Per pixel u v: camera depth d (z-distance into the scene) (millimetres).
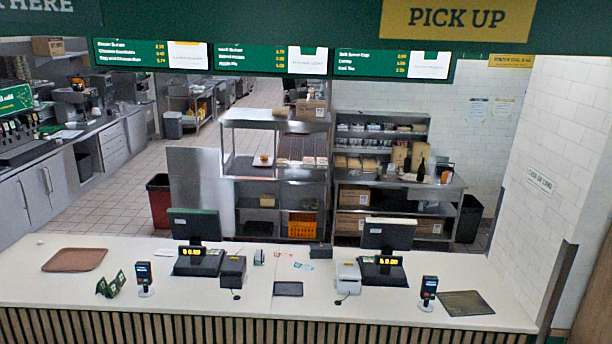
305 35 1663
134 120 6889
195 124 8609
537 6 1592
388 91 4506
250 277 2548
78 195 5451
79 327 2367
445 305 2361
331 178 4946
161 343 2394
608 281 1935
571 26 1616
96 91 6123
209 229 2509
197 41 1688
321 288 2469
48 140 4835
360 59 3469
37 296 2321
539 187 2264
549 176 2183
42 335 2401
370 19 1630
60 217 4983
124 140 6655
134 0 1636
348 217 4449
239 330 2335
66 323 2358
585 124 1925
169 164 4086
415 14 1614
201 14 1647
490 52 1664
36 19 1676
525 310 2361
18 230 4272
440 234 4525
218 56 3503
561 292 2112
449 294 2459
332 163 4661
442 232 4571
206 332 2349
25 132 4706
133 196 5624
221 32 1671
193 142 8145
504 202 2654
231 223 4333
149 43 3483
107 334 2381
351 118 4634
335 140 4688
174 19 1658
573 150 2000
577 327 2134
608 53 1651
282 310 2270
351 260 2771
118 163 6549
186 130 8983
